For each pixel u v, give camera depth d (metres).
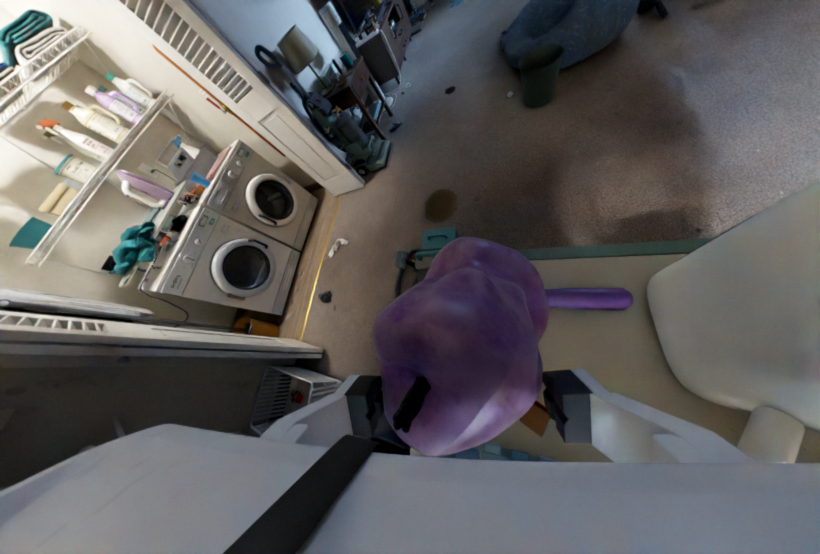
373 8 2.406
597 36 1.154
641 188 0.943
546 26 1.448
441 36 2.433
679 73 1.040
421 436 0.070
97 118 1.126
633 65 1.179
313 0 1.787
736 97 0.883
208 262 1.345
